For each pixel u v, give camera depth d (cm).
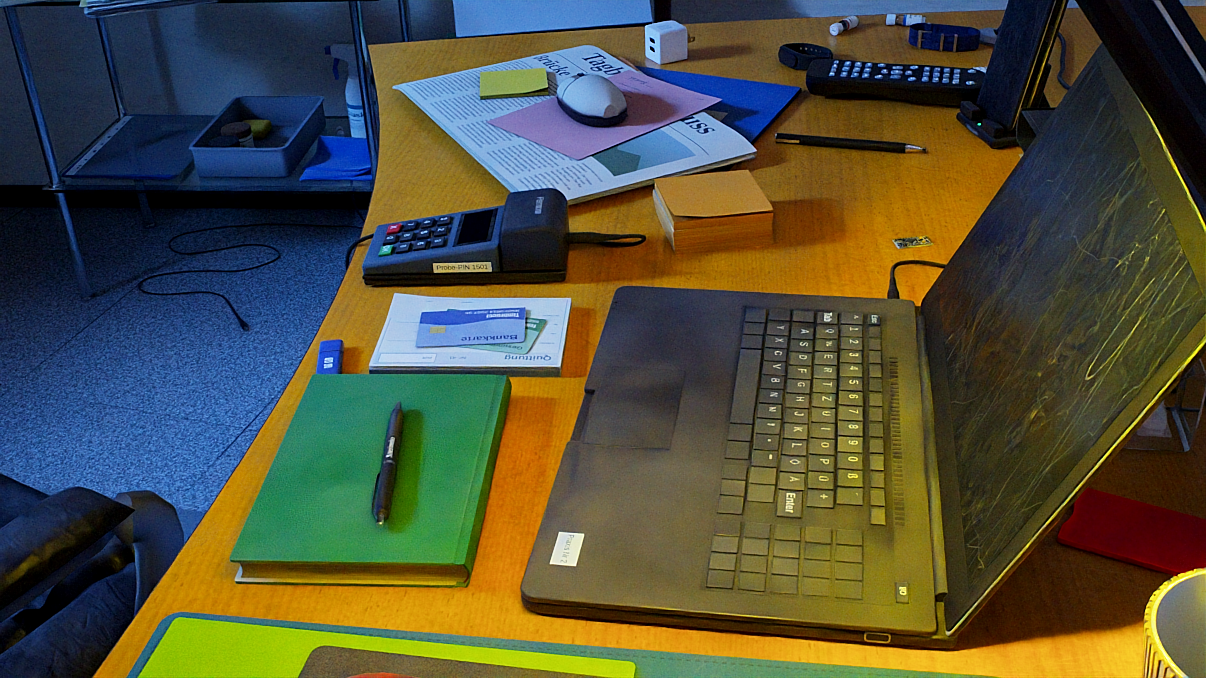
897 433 89.6
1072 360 73.6
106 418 229.8
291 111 274.1
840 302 105.1
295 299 264.2
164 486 212.3
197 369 242.7
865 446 88.4
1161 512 83.2
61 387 239.0
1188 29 39.2
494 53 164.5
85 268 264.6
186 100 290.1
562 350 101.5
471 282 112.6
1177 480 86.6
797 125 141.0
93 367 244.6
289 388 100.0
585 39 167.9
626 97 143.4
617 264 115.3
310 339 250.6
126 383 239.4
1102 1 37.3
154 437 224.3
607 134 134.8
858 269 113.0
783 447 88.5
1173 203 70.3
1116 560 80.1
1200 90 38.1
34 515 96.2
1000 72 135.0
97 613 116.7
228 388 236.8
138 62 286.3
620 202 126.1
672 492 84.9
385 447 88.2
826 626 74.4
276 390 235.7
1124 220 75.2
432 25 275.7
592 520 82.8
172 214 300.8
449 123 139.3
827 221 121.1
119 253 284.8
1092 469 66.1
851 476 85.5
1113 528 82.0
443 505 84.0
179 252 283.3
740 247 117.1
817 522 81.8
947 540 78.9
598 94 135.7
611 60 154.1
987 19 169.6
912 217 121.2
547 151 132.0
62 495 98.5
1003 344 84.3
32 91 243.5
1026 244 88.3
